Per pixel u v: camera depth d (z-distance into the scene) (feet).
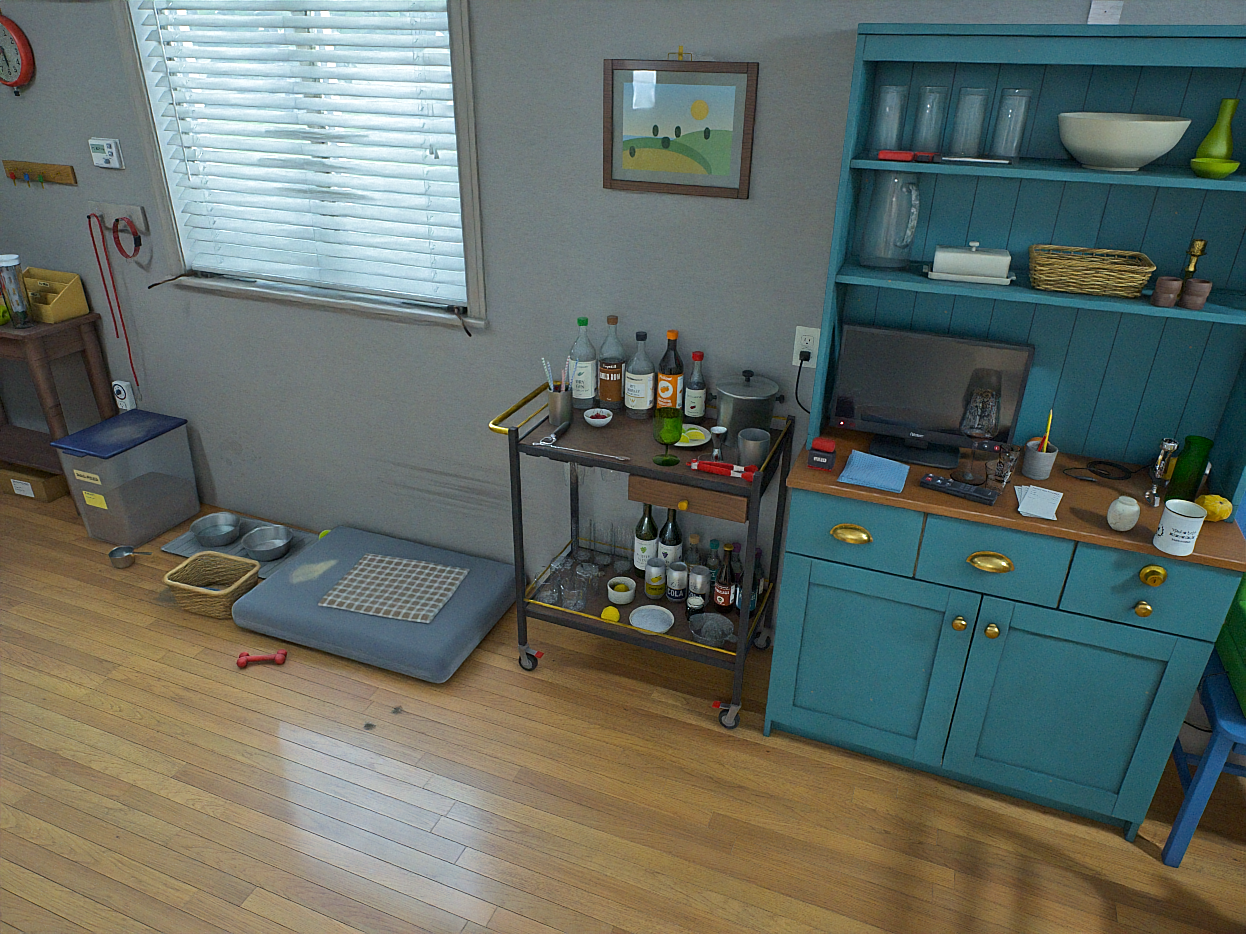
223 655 9.104
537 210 8.305
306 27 8.501
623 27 7.309
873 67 6.525
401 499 10.590
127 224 10.143
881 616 7.105
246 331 10.401
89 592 10.094
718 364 8.259
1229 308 5.948
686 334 8.255
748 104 7.130
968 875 6.831
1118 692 6.601
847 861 6.927
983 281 6.458
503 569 10.017
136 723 8.190
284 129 9.197
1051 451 6.889
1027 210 6.704
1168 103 6.102
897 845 7.074
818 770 7.790
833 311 6.934
